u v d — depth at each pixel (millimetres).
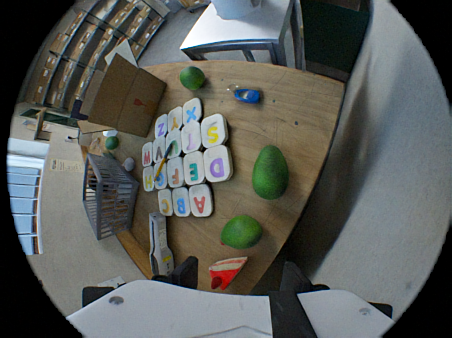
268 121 310
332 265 265
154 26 2257
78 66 1553
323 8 420
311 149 269
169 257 375
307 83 277
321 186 859
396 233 116
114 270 310
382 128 262
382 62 256
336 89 249
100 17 1134
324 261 320
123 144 572
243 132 332
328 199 591
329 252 324
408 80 130
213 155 339
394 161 183
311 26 603
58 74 1206
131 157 526
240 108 340
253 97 309
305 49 846
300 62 714
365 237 198
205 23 414
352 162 449
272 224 289
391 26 133
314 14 497
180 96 431
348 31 472
